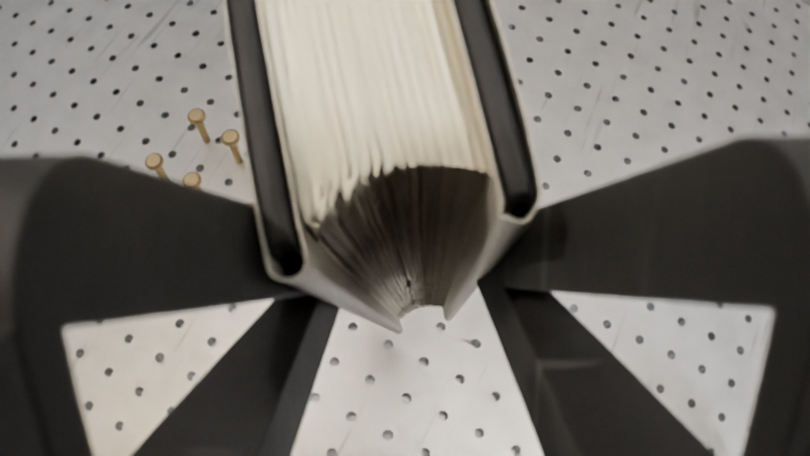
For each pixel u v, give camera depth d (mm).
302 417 77
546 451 68
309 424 361
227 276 52
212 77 455
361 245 86
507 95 58
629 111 462
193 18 477
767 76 488
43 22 473
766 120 469
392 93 61
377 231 84
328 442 358
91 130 433
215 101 447
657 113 463
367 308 113
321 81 62
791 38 510
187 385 366
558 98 462
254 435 62
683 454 57
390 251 102
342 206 64
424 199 75
